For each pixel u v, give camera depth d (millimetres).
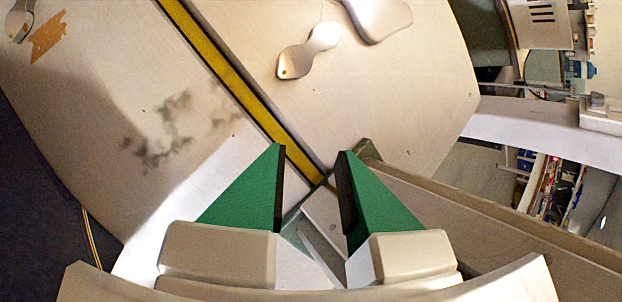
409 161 239
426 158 253
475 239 72
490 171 2151
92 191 104
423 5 203
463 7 445
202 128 139
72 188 94
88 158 100
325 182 182
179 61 121
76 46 74
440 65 233
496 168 2256
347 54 175
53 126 77
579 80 1395
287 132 183
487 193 2258
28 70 50
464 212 84
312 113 174
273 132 175
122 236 121
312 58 152
